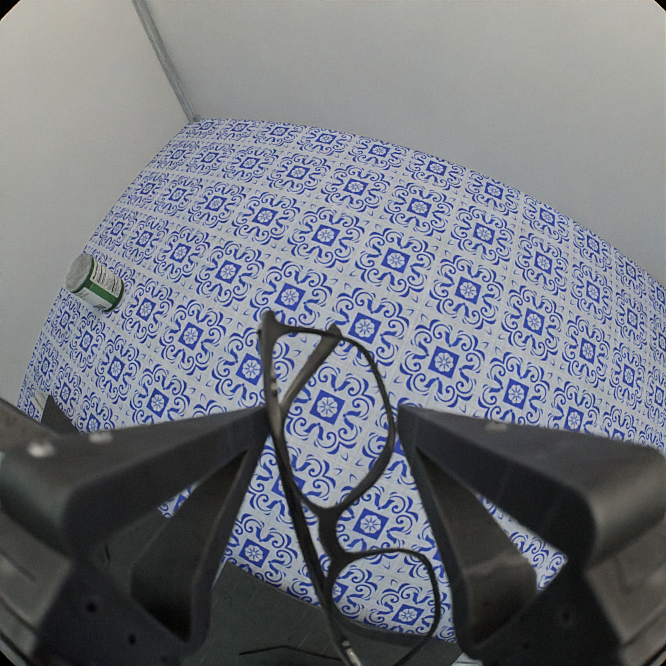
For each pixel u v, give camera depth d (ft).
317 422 1.304
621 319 1.308
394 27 0.959
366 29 1.023
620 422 1.136
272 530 1.165
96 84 1.096
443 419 0.217
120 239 1.760
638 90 0.501
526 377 1.281
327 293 1.484
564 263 1.444
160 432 0.164
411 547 1.098
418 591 1.018
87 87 1.046
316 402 1.331
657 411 1.102
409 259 1.509
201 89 1.785
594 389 1.216
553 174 1.344
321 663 0.793
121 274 1.656
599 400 1.194
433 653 0.790
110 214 1.872
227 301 1.516
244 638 0.873
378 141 1.814
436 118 1.448
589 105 0.801
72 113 1.079
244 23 1.111
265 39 1.231
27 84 0.574
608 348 1.269
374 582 1.054
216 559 0.170
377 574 1.067
